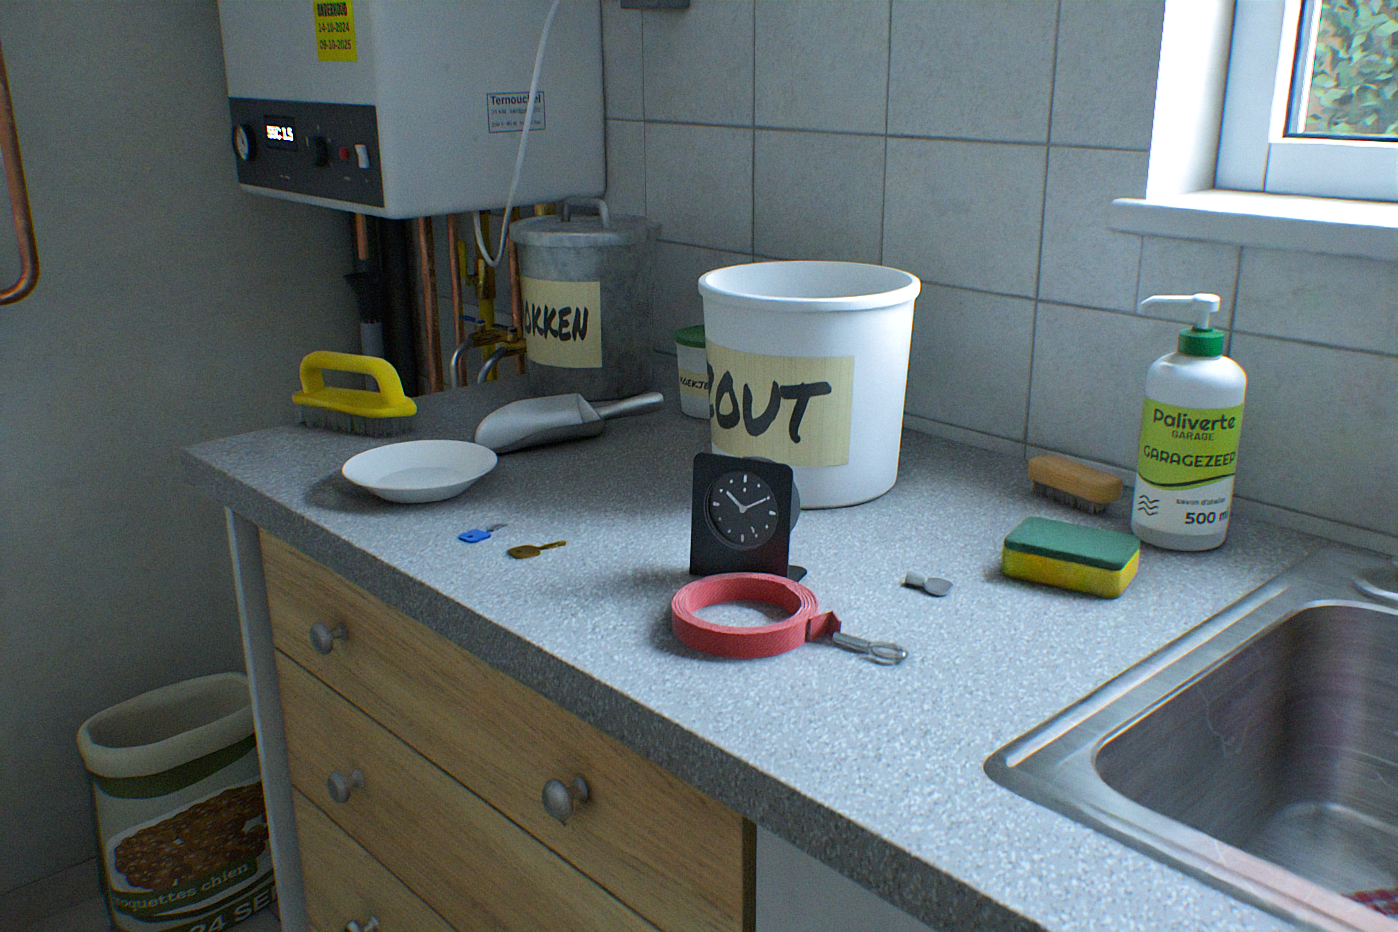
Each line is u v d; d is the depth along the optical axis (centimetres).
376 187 153.7
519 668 94.5
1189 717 86.3
